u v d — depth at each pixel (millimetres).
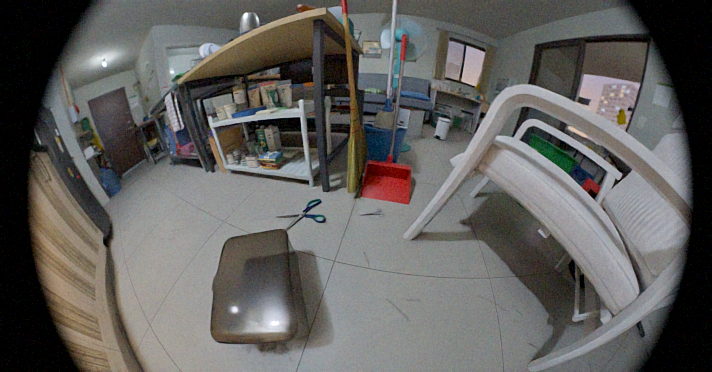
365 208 699
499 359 175
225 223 556
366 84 2783
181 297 248
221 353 177
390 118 875
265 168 830
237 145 968
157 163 1248
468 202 764
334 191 790
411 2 1294
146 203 543
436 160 1200
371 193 785
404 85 2650
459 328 290
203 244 444
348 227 606
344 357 251
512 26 843
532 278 354
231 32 1515
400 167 826
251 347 224
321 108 518
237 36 1712
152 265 269
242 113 605
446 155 1329
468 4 886
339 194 772
